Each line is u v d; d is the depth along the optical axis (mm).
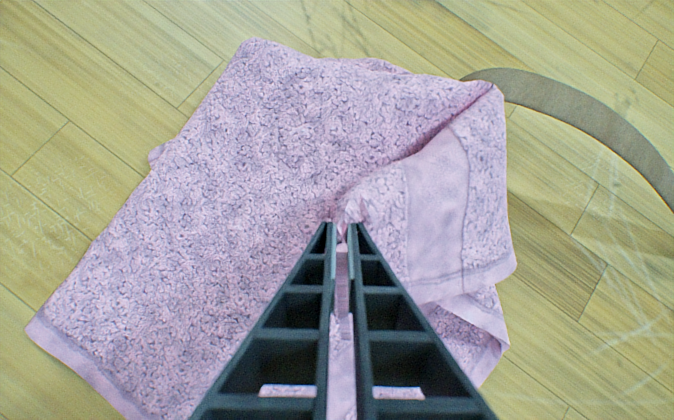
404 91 126
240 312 138
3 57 168
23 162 159
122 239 143
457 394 54
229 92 141
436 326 148
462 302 132
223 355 138
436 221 114
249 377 60
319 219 135
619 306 174
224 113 142
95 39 175
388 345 61
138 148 166
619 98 199
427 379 64
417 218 112
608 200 185
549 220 179
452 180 111
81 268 142
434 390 62
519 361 163
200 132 142
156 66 175
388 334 61
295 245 136
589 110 129
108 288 142
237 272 140
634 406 164
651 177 139
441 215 114
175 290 145
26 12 174
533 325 167
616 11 211
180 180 142
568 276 174
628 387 166
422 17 197
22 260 151
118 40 176
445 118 130
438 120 129
